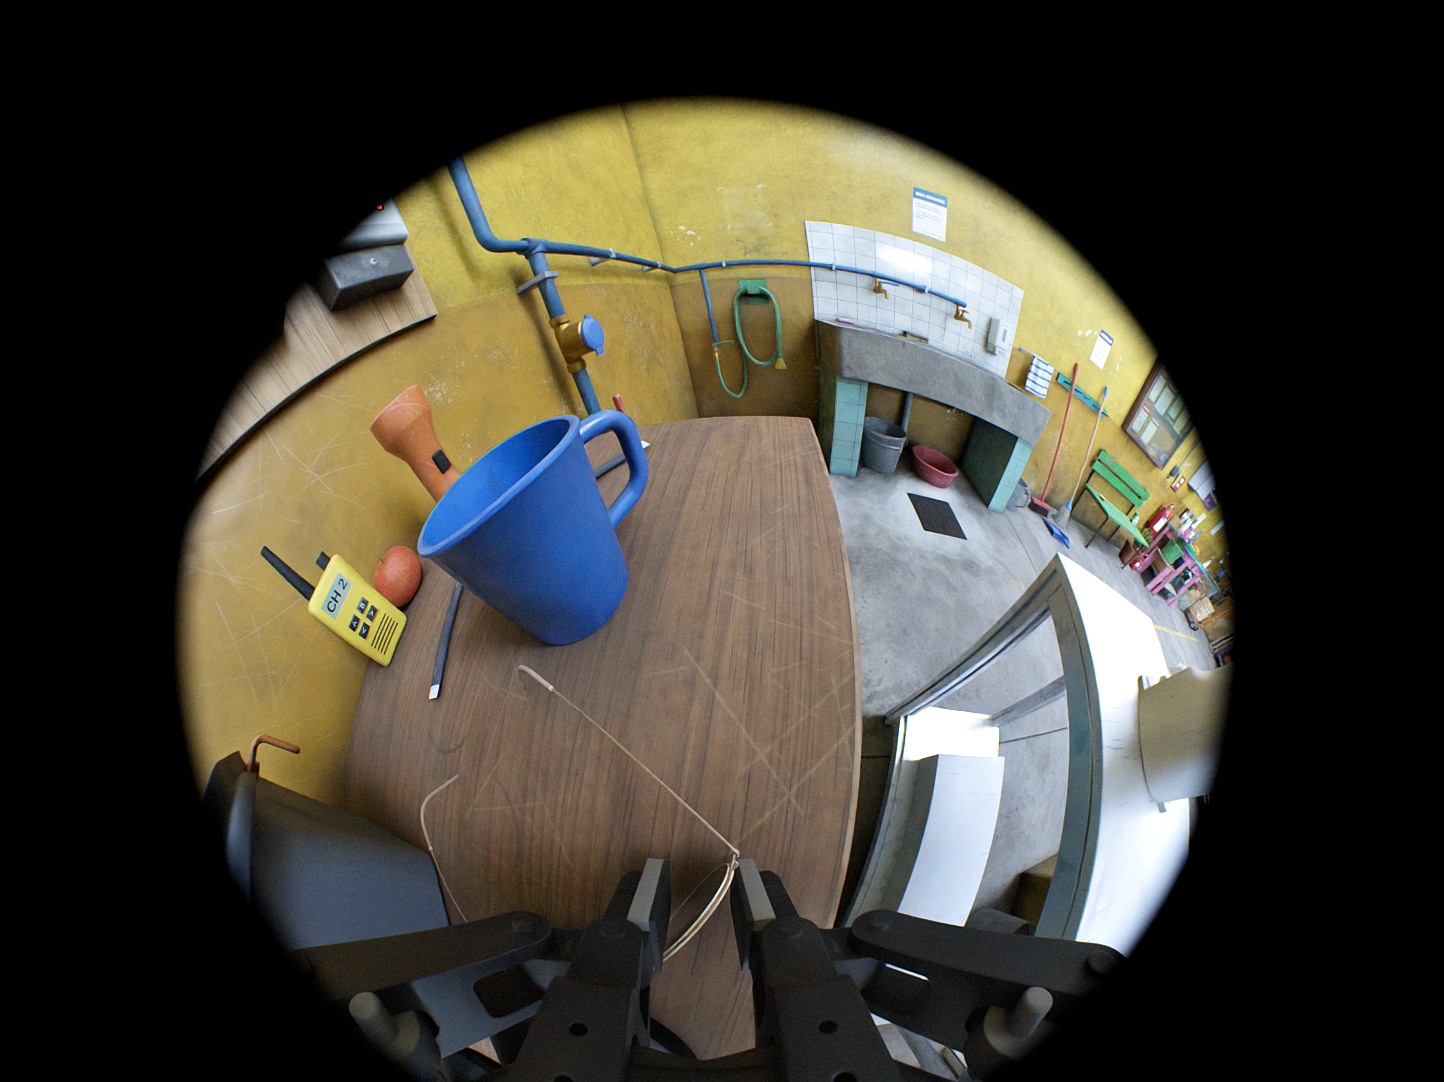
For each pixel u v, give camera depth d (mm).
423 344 119
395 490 195
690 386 1372
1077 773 87
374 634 150
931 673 839
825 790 96
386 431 97
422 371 148
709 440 217
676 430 236
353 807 102
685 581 149
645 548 165
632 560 162
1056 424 544
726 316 955
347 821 59
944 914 297
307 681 91
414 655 168
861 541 1138
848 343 691
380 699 156
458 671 150
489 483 113
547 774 114
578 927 76
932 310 507
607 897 85
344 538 134
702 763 109
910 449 1436
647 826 99
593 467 227
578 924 77
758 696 118
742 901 53
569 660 139
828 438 1278
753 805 98
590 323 318
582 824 102
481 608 171
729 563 150
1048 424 599
